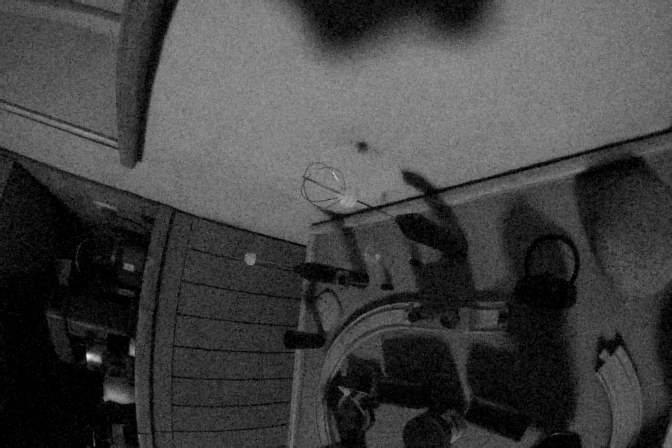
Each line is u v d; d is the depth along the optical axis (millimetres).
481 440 221
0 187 273
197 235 649
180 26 145
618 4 52
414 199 409
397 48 165
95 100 284
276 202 510
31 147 291
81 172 416
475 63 161
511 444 189
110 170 405
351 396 358
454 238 310
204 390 566
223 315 654
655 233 104
